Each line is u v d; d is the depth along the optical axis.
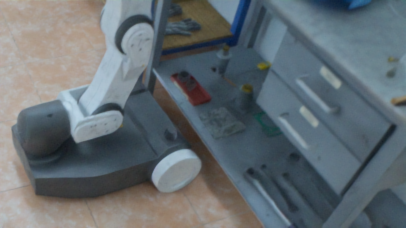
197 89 2.013
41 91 2.301
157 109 1.945
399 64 1.057
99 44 2.560
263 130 1.861
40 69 2.412
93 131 1.738
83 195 1.820
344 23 1.160
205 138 1.829
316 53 1.180
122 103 1.757
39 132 1.679
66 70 2.410
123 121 1.928
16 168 1.980
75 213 1.837
